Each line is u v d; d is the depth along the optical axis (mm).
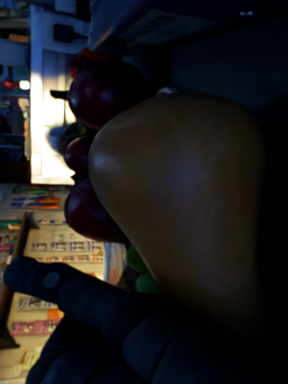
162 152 90
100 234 243
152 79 285
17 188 2742
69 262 1875
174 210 94
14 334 1308
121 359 84
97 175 103
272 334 114
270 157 119
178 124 90
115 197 101
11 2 3919
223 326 102
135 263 220
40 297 109
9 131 4250
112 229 239
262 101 125
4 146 3604
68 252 1980
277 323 112
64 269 113
